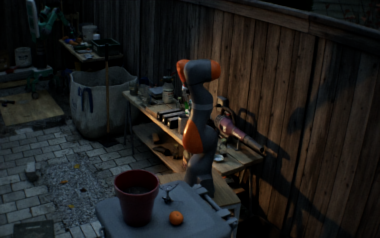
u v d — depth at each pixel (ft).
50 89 20.052
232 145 10.441
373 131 6.954
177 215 5.658
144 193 5.250
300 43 8.228
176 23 12.856
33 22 17.452
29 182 11.756
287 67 8.786
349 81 7.303
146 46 15.144
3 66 19.940
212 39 11.236
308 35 7.982
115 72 16.893
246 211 11.182
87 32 18.454
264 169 10.097
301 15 7.997
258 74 9.722
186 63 7.968
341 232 7.987
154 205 6.104
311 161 8.567
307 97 8.342
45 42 22.064
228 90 10.952
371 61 6.755
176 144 12.006
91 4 20.507
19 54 20.302
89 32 18.467
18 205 10.578
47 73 18.886
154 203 6.155
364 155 7.221
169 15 13.175
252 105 10.130
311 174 8.620
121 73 16.833
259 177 10.329
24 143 14.173
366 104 7.019
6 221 9.819
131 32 16.233
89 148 14.225
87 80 16.386
